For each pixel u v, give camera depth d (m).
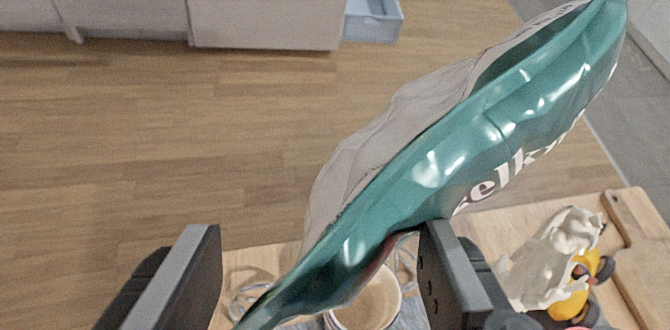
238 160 1.365
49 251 1.038
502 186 0.126
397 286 0.415
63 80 1.359
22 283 0.981
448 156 0.102
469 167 0.106
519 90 0.104
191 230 0.092
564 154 1.879
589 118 2.122
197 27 1.503
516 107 0.104
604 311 0.595
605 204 0.728
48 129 1.239
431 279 0.098
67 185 1.153
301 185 1.376
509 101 0.104
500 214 0.653
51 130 1.239
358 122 1.631
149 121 1.357
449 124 0.092
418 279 0.112
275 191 1.333
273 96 1.586
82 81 1.378
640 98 2.411
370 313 0.481
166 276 0.076
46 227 1.071
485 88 0.088
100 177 1.194
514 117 0.105
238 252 0.496
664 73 2.698
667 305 0.615
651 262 0.660
